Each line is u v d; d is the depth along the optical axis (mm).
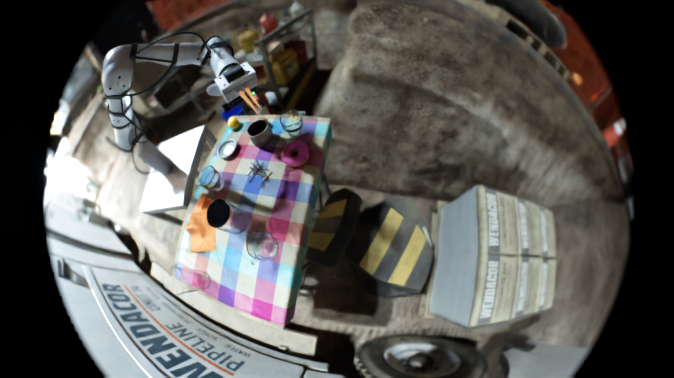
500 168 1114
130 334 165
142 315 306
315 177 595
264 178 574
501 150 1004
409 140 1157
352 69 875
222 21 1557
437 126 1035
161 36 798
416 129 1096
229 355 421
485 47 508
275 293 456
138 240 1216
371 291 1071
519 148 926
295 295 511
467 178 1252
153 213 587
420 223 1135
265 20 924
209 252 492
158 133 1863
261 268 482
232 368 351
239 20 1627
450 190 1343
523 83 539
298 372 460
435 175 1286
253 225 531
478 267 681
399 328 1042
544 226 693
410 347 825
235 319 729
